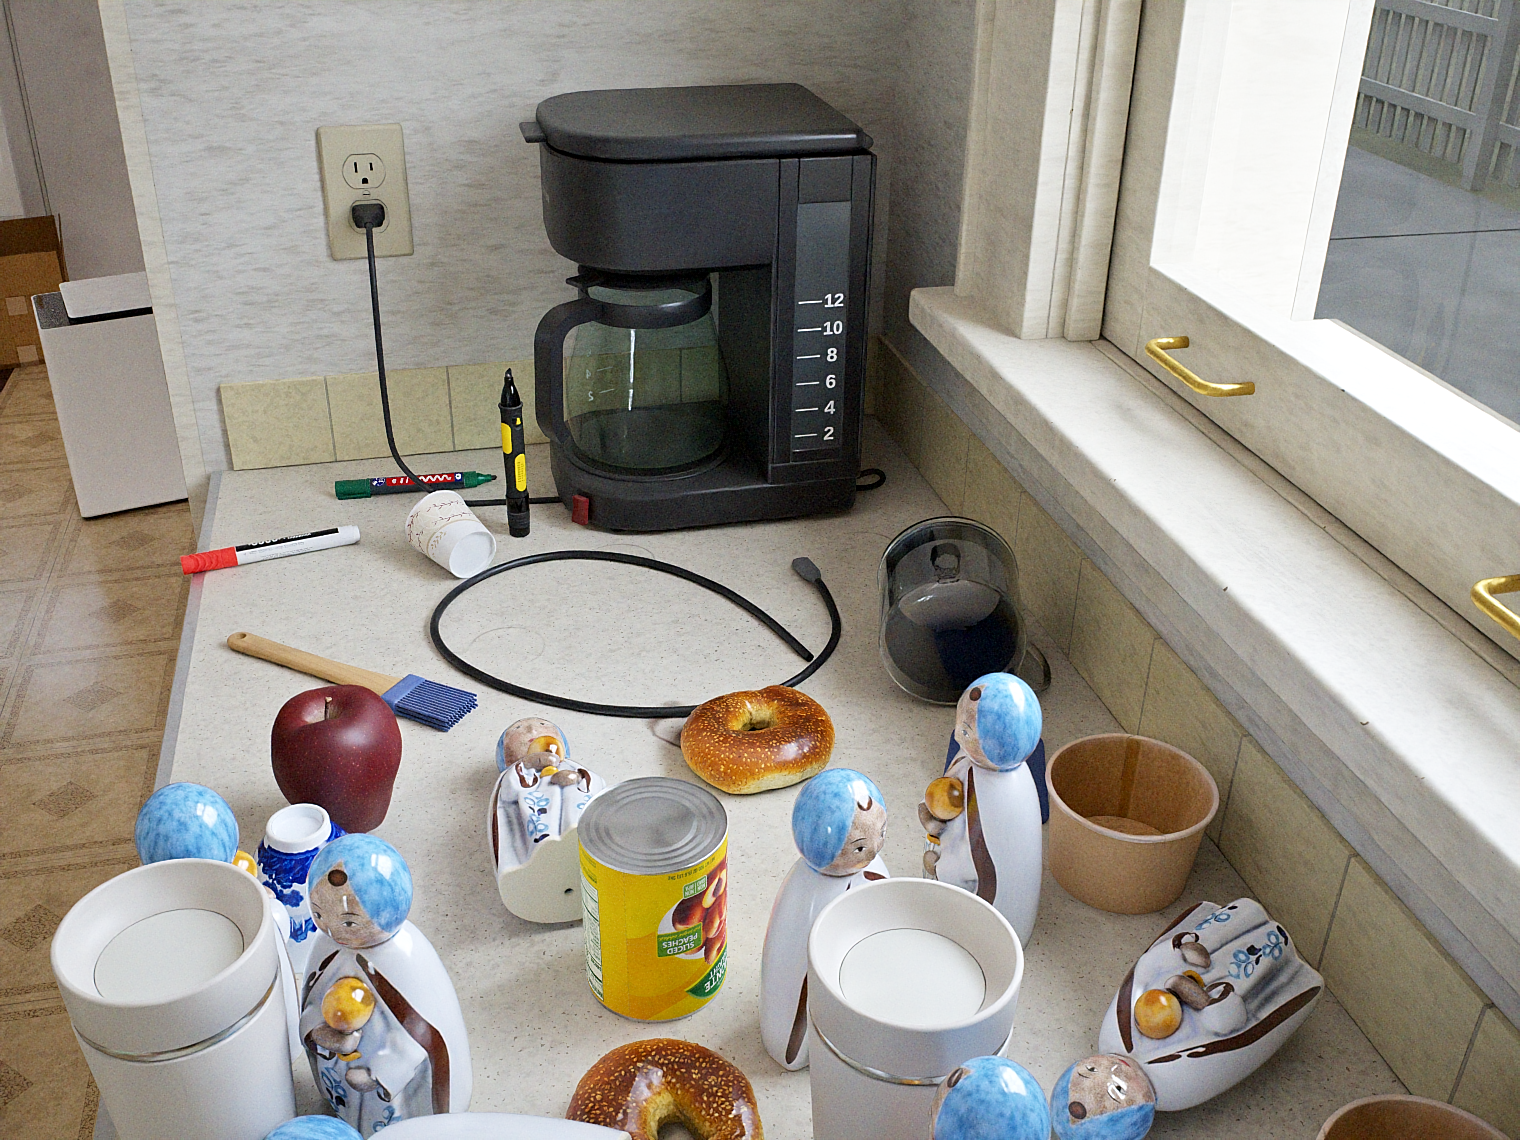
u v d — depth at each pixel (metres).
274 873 0.765
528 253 1.291
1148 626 0.937
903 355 1.356
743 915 0.819
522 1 1.189
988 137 1.060
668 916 0.714
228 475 1.308
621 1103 0.665
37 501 3.273
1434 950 0.681
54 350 2.997
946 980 0.598
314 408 1.305
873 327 1.406
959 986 0.596
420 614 1.101
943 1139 0.517
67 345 3.005
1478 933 0.631
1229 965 0.705
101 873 2.184
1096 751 0.870
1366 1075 0.720
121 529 3.159
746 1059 0.727
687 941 0.726
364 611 1.104
